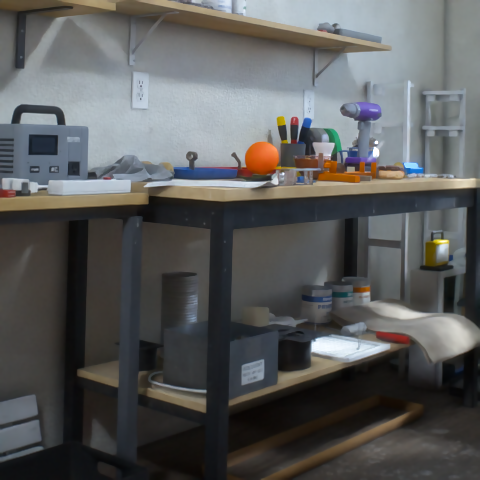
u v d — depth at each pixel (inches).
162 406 85.78
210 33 115.20
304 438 107.28
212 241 82.20
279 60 126.68
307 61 132.06
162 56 108.28
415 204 110.84
